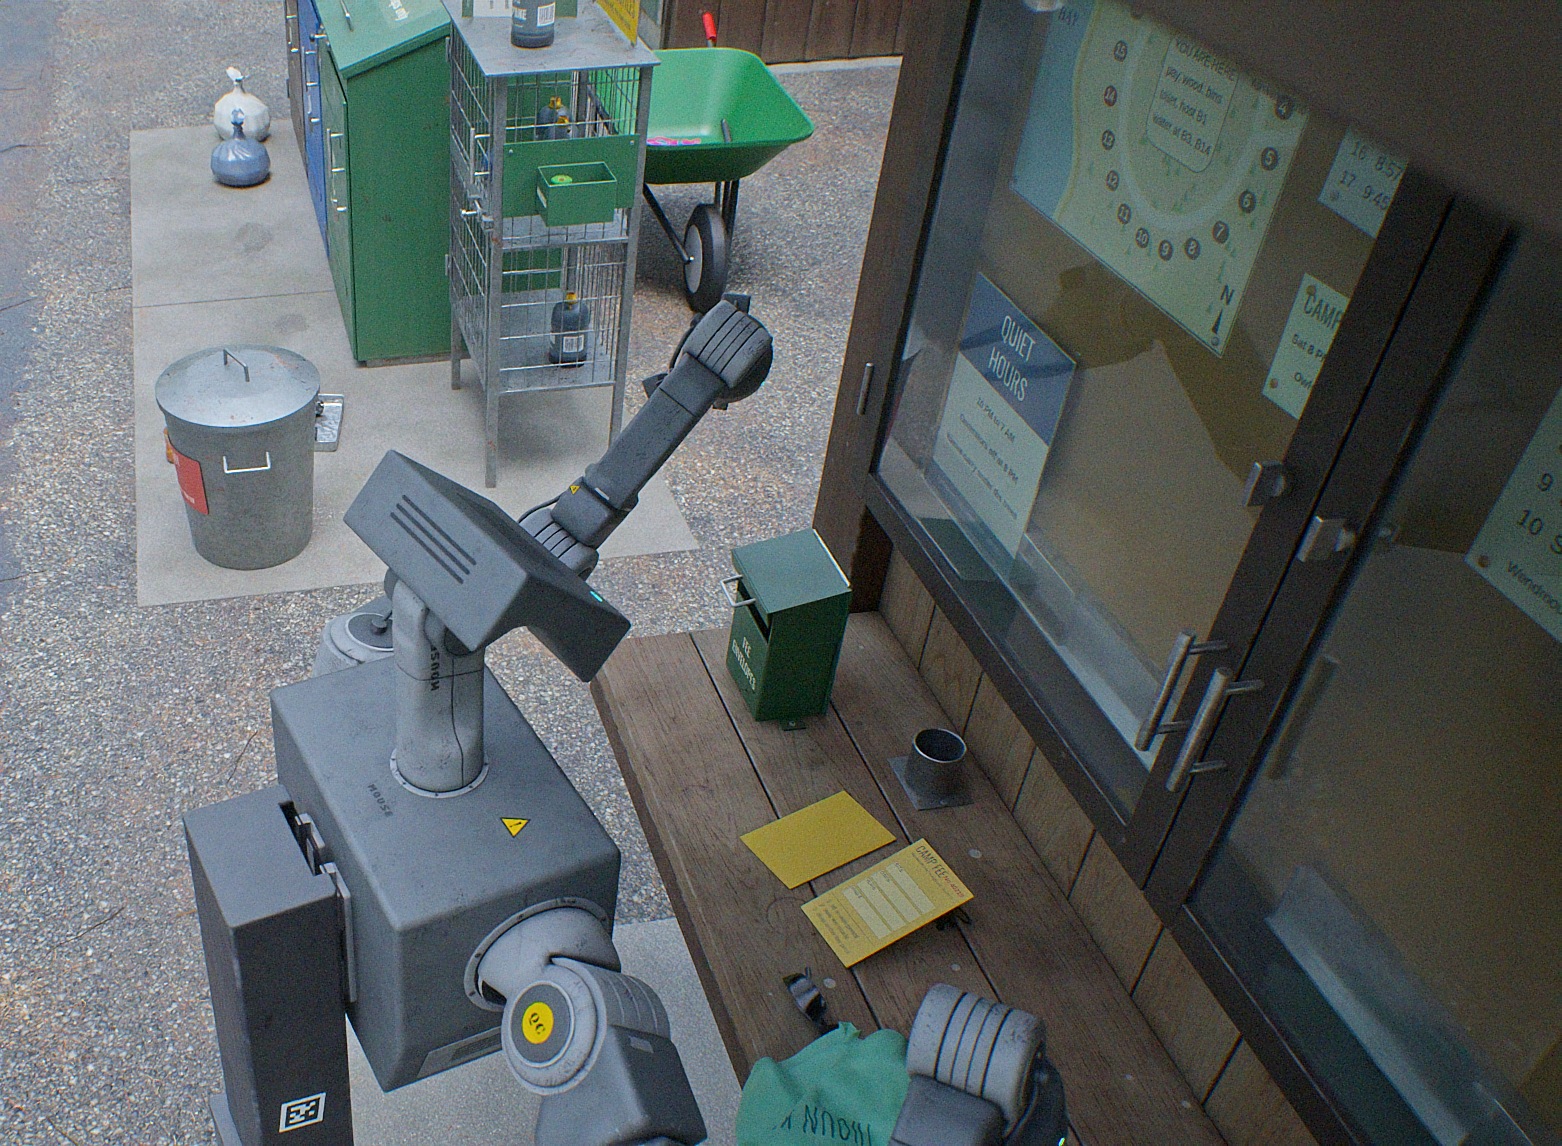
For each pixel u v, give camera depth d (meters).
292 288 4.960
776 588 1.824
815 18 6.464
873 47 6.599
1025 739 1.734
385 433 4.224
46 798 3.120
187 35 7.121
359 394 4.400
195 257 5.166
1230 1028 1.414
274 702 1.279
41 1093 2.561
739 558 1.882
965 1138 0.915
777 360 4.513
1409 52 0.158
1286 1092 1.197
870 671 1.991
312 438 3.613
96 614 3.607
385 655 1.384
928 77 1.683
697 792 1.821
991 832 1.759
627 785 1.946
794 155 5.776
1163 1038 1.524
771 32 6.475
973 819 1.776
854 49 6.576
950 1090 0.940
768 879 1.710
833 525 2.085
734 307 1.561
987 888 1.692
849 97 6.264
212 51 6.926
